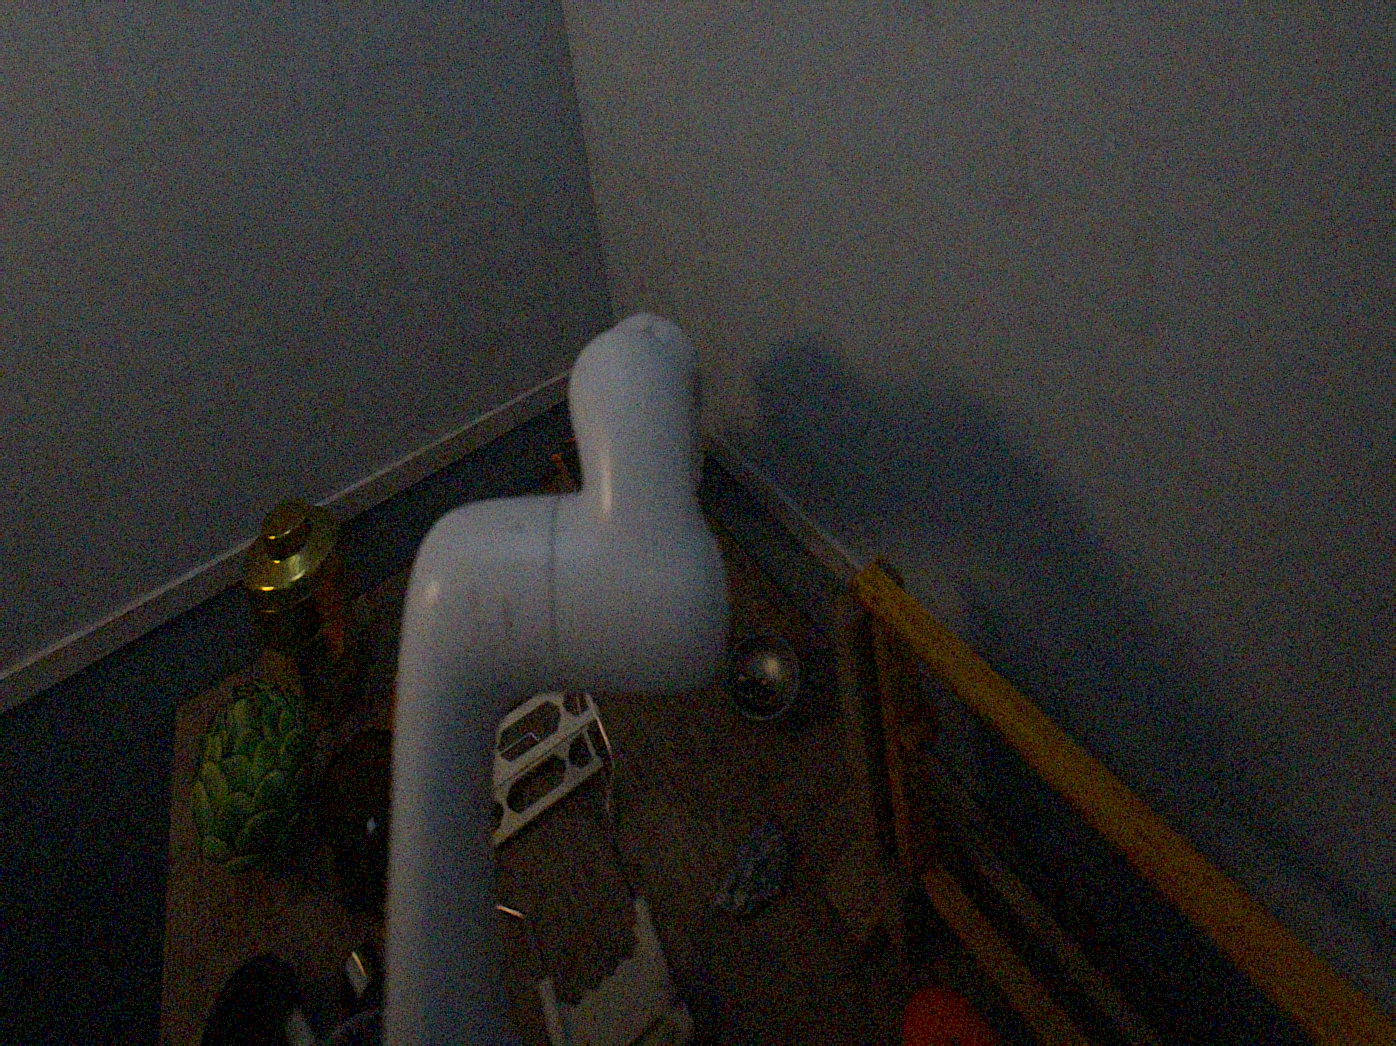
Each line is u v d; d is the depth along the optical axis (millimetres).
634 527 332
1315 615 325
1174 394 358
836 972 462
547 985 447
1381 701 310
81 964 673
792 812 545
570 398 402
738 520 772
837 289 561
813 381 610
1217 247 329
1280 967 283
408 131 806
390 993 274
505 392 880
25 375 635
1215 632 364
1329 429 307
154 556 692
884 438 548
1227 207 323
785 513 679
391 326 804
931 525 523
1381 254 281
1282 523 329
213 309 711
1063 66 374
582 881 526
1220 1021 404
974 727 526
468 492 859
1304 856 349
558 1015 438
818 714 606
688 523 334
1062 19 370
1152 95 340
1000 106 409
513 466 889
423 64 812
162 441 692
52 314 644
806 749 583
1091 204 376
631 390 376
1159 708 398
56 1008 664
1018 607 469
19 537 637
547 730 628
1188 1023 422
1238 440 338
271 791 527
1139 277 362
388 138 794
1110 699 424
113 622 671
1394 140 271
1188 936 411
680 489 343
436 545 351
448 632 321
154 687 696
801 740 590
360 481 791
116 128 664
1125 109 352
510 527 348
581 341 934
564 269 917
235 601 731
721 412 758
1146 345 366
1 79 619
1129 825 331
